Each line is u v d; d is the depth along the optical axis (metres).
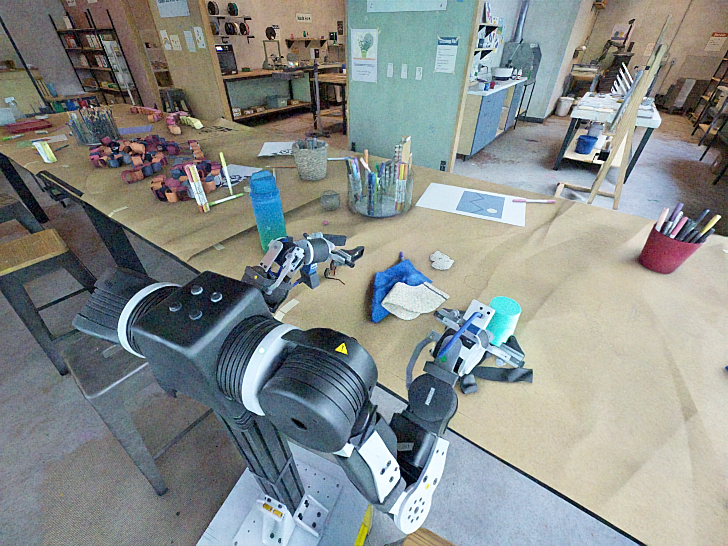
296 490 0.716
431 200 1.336
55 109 3.140
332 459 1.346
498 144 5.213
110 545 1.102
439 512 1.195
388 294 0.821
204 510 1.193
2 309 2.057
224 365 0.318
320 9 7.044
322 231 1.127
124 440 1.040
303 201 1.273
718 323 0.774
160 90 5.433
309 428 0.296
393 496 0.367
